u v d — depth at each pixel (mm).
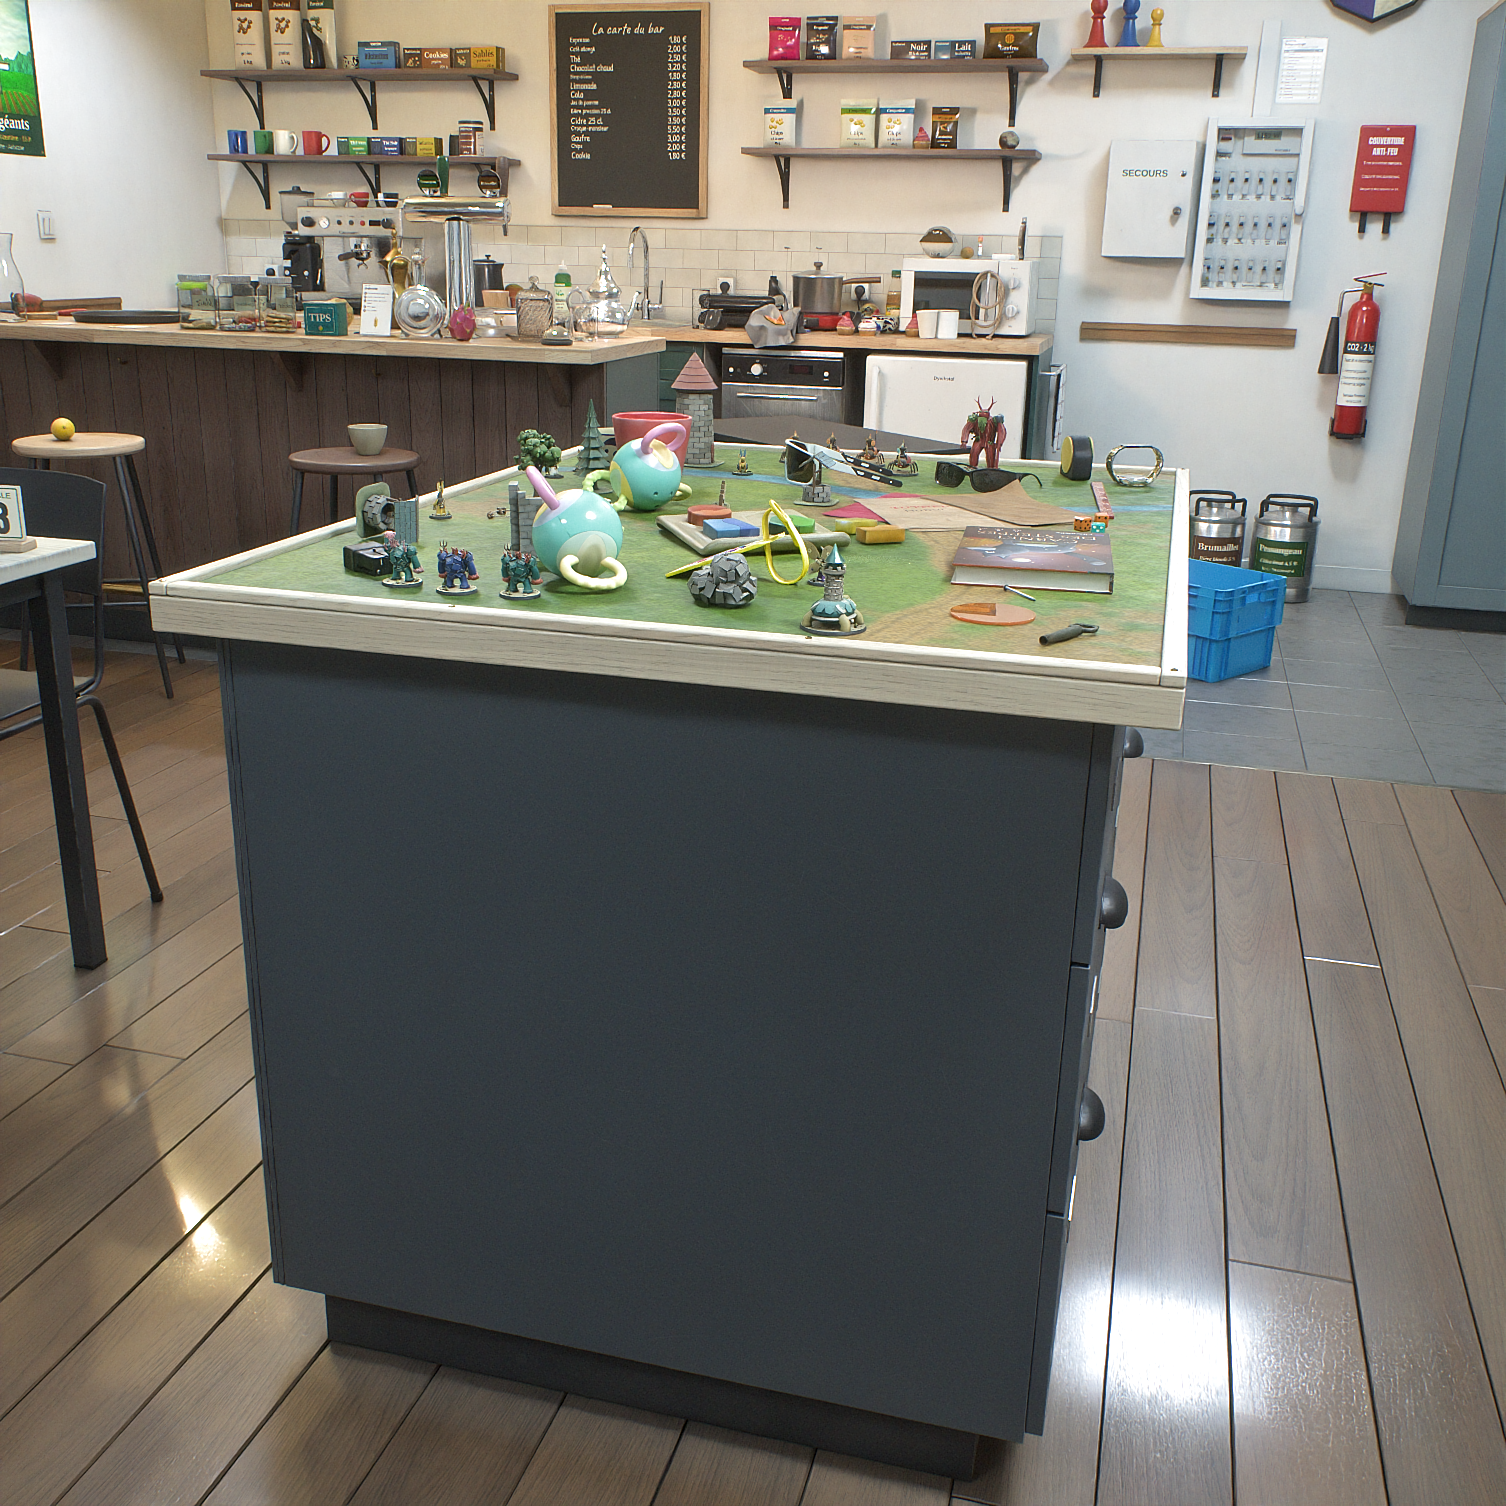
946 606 1460
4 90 5396
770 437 4004
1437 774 3824
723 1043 1487
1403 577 5512
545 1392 1714
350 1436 1645
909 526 1851
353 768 1507
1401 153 5373
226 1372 1733
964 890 1372
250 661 1502
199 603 1439
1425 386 5481
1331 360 5578
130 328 4392
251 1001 1629
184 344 4294
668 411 5801
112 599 4760
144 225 6192
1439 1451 1658
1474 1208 2083
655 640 1328
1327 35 5362
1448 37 5268
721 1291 1577
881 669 1279
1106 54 5412
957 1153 1454
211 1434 1643
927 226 5908
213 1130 2197
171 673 4446
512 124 6220
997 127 5736
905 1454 1613
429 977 1557
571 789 1449
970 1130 1443
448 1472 1600
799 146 5947
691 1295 1588
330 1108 1643
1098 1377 1756
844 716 1353
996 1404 1527
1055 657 1287
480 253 6410
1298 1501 1587
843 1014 1442
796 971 1442
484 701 1445
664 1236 1575
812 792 1383
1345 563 5866
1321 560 5886
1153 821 3466
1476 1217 2064
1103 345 5866
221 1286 1873
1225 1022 2570
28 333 4418
